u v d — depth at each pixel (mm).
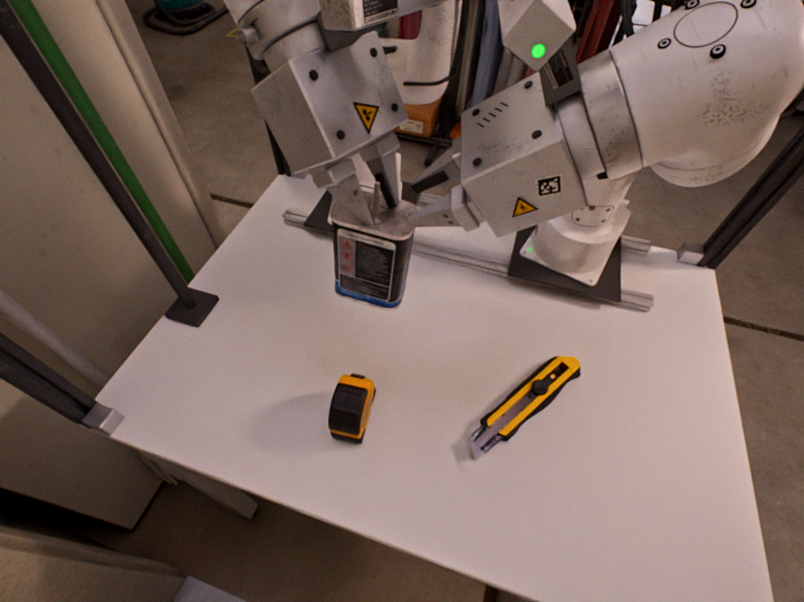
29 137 612
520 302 677
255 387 584
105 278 796
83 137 420
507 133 273
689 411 565
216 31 3071
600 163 265
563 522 483
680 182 291
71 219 703
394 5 225
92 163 441
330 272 715
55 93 385
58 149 655
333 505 493
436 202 316
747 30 205
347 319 655
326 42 273
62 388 490
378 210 355
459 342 631
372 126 306
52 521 1098
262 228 781
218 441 538
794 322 1504
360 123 299
